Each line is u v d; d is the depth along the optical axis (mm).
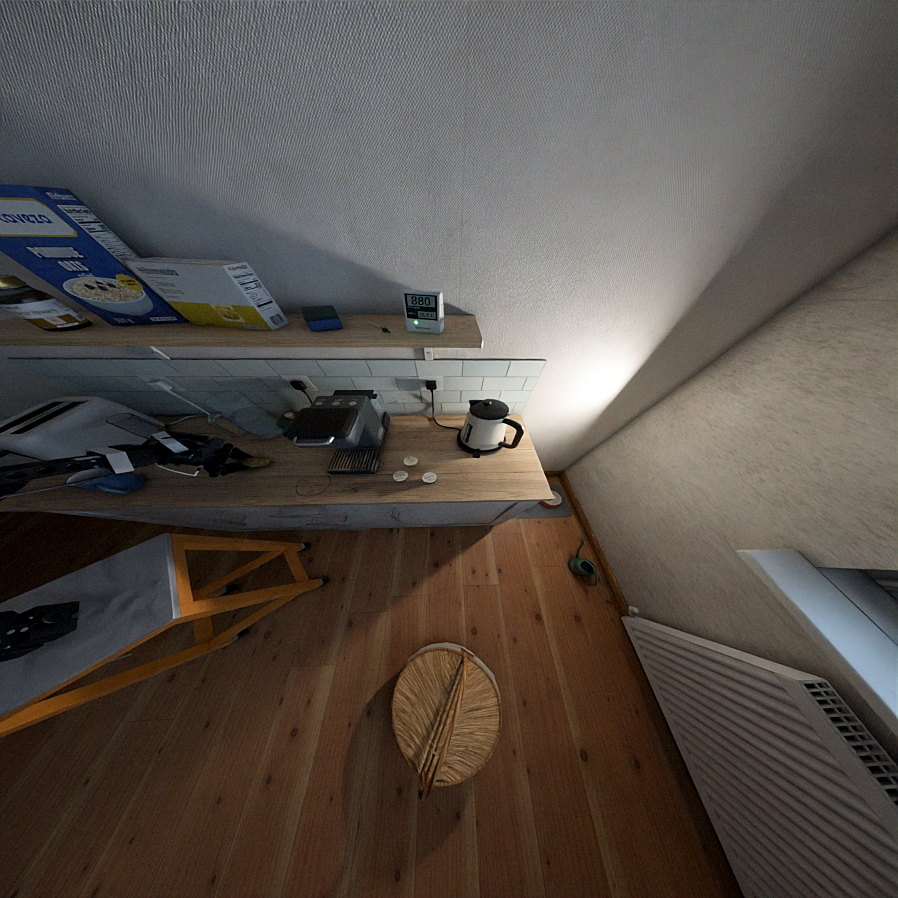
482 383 759
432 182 350
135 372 674
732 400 657
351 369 685
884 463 430
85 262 366
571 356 670
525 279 478
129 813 702
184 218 379
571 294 508
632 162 337
